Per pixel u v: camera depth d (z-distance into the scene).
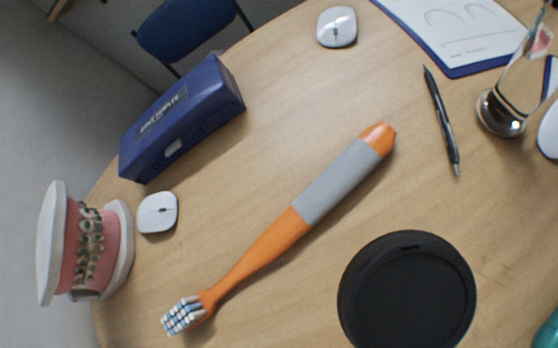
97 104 0.647
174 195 0.279
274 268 0.198
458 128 0.160
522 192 0.120
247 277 0.198
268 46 0.288
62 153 0.435
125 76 0.908
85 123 0.560
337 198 0.175
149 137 0.249
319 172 0.205
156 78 1.109
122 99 0.819
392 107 0.192
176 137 0.254
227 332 0.198
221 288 0.200
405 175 0.172
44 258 0.171
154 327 0.240
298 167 0.216
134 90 0.944
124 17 0.693
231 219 0.231
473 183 0.144
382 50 0.211
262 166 0.233
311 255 0.188
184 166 0.285
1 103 0.241
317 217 0.178
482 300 0.117
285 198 0.212
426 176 0.164
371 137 0.172
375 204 0.177
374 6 0.234
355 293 0.073
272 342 0.178
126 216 0.299
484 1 0.158
